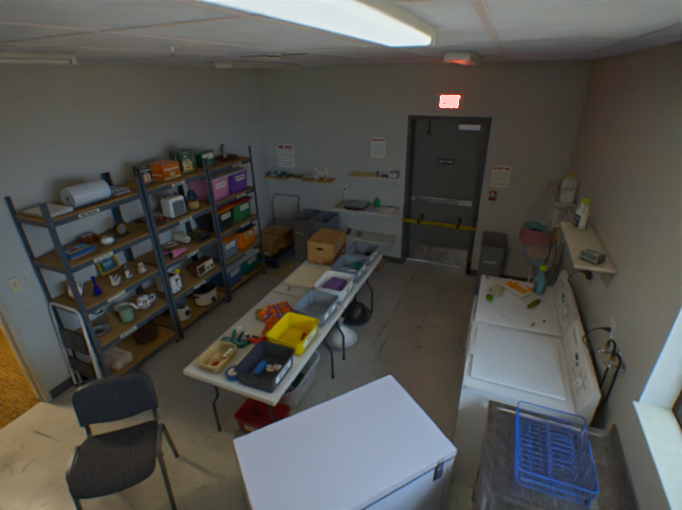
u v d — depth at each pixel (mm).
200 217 4435
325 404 2146
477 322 2745
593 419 2195
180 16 995
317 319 2883
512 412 2025
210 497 2489
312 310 3217
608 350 2005
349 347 3886
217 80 4563
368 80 4712
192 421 3057
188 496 2495
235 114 4967
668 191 1714
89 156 3264
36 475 2626
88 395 2354
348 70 4755
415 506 1909
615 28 1328
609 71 3097
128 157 3617
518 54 2860
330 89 4946
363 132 5014
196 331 4164
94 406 2385
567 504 1575
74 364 3267
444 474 1925
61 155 3047
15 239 2830
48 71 2860
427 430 1974
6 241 2777
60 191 2832
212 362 2642
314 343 2821
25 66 2714
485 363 2318
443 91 4432
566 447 1825
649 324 1694
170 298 3812
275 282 5151
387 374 3524
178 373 3565
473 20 1147
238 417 2941
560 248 4010
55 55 1928
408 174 5004
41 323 3097
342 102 4956
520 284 3236
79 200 2842
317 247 3938
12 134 2708
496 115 4320
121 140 3522
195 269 4181
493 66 4131
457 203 5055
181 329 4004
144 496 2495
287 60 3322
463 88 4337
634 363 1781
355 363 3666
